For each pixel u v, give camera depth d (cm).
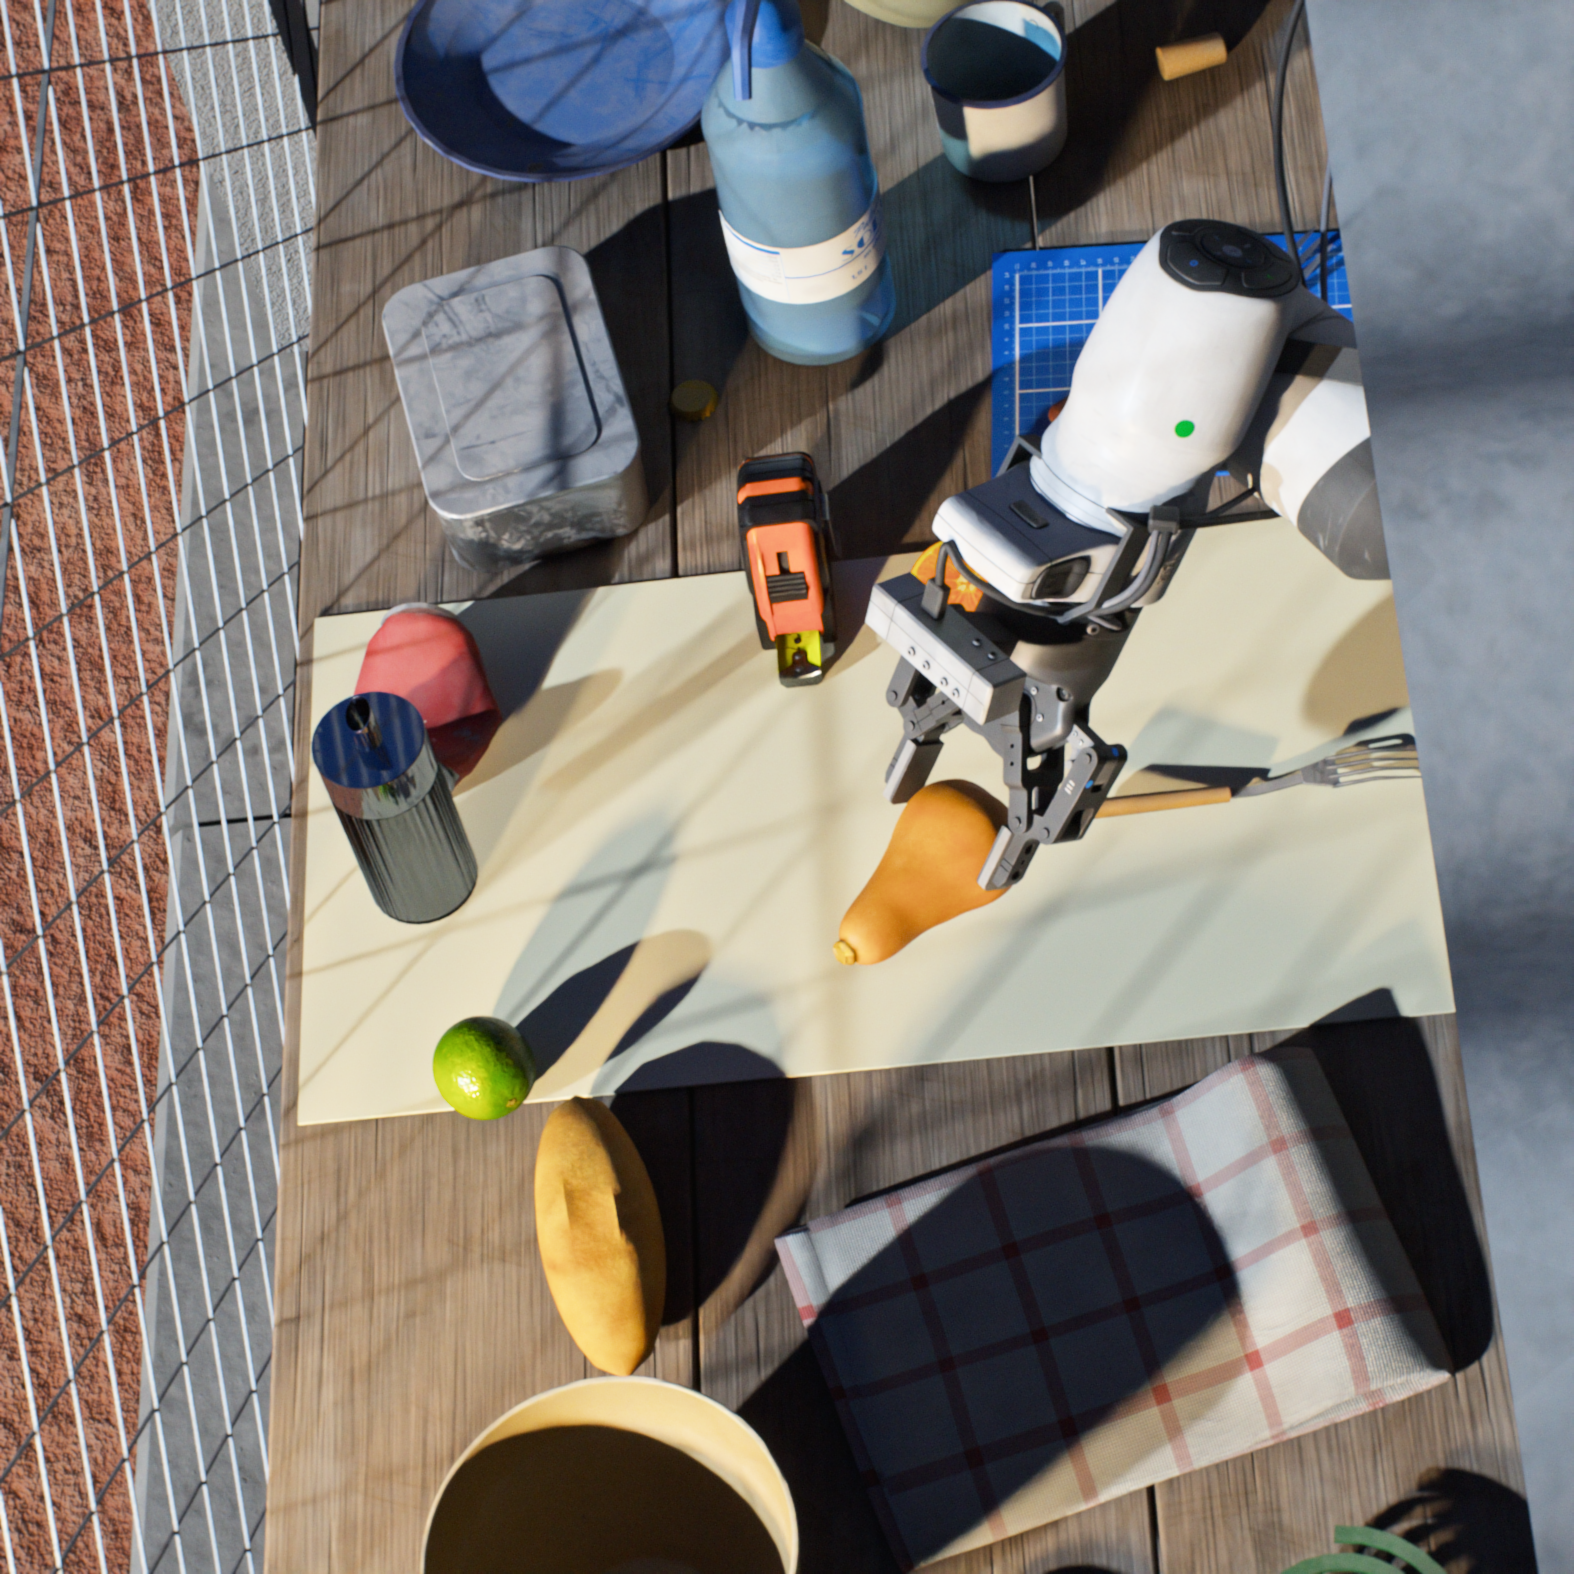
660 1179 212.4
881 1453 200.8
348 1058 218.7
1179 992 214.0
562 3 259.8
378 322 247.5
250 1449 281.3
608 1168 207.8
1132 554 191.9
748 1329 206.9
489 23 259.2
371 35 260.9
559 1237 206.2
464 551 233.5
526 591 234.7
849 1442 202.0
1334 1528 196.8
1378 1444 198.9
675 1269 209.4
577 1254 205.3
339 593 236.5
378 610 235.4
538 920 221.9
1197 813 219.9
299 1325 210.5
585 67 256.4
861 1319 205.0
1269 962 214.3
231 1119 296.1
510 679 231.1
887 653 228.5
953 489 234.6
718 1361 206.2
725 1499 196.9
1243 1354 201.2
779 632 228.1
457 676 228.7
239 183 318.5
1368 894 215.7
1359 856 217.1
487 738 227.3
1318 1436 199.6
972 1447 200.3
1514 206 45.8
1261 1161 204.5
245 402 333.9
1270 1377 200.2
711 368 242.0
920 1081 213.5
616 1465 198.0
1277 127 206.9
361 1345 209.4
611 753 227.3
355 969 221.7
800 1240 208.3
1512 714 41.9
